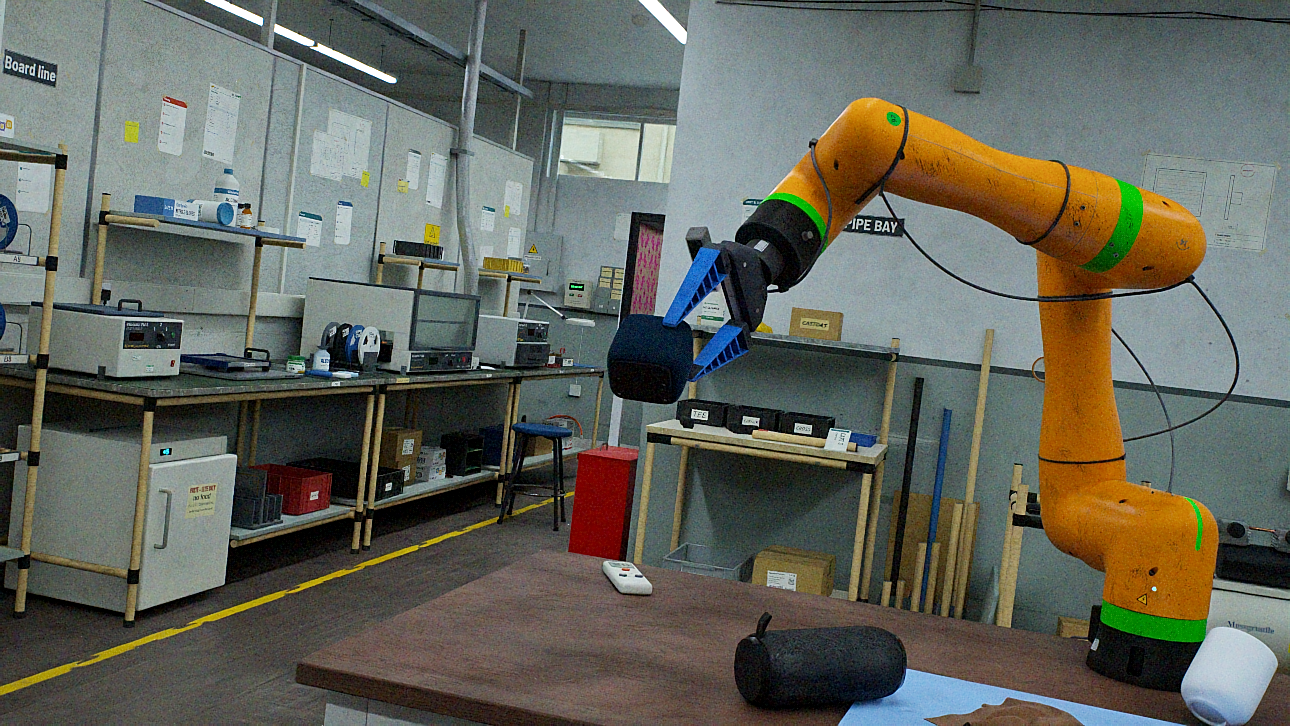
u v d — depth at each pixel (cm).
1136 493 172.3
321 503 509.7
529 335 707.9
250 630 397.6
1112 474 181.9
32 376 392.3
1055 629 434.8
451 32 851.9
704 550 454.2
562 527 641.1
